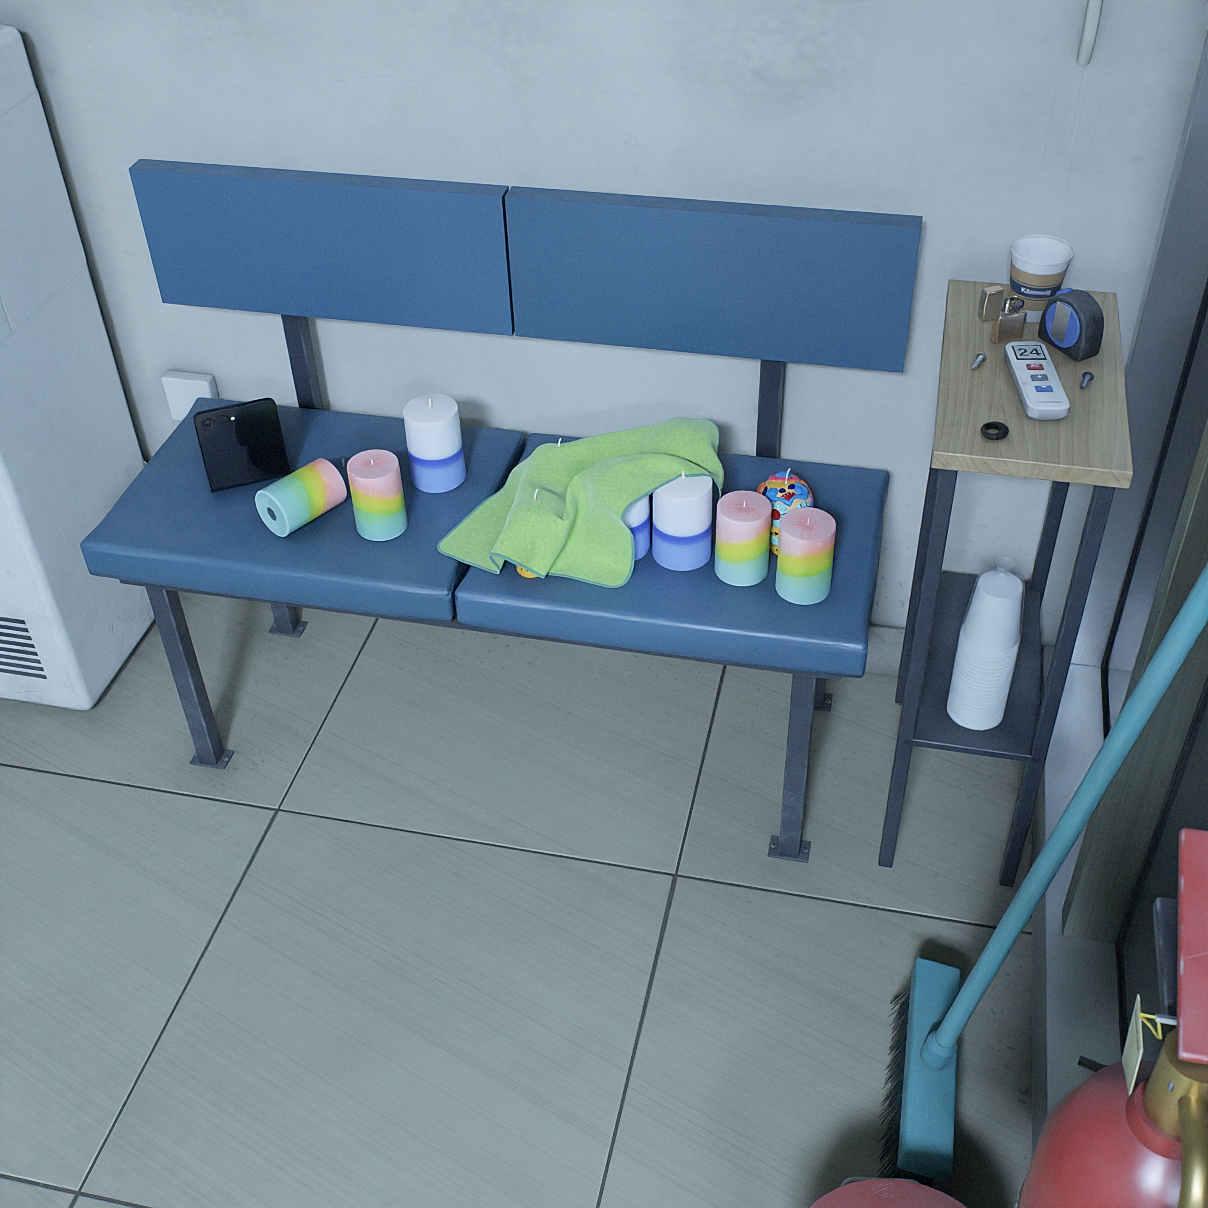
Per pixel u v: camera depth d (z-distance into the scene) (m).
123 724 2.256
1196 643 1.449
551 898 1.974
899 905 1.948
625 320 1.864
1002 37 1.636
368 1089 1.760
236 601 2.478
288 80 1.870
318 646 2.384
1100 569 2.034
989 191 1.754
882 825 2.056
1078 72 1.641
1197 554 1.380
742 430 2.061
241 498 1.946
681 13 1.700
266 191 1.863
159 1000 1.867
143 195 1.912
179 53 1.880
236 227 1.906
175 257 1.963
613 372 2.048
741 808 2.087
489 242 1.838
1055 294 1.696
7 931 1.958
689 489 1.741
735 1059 1.778
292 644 2.389
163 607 1.973
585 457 1.867
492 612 1.787
